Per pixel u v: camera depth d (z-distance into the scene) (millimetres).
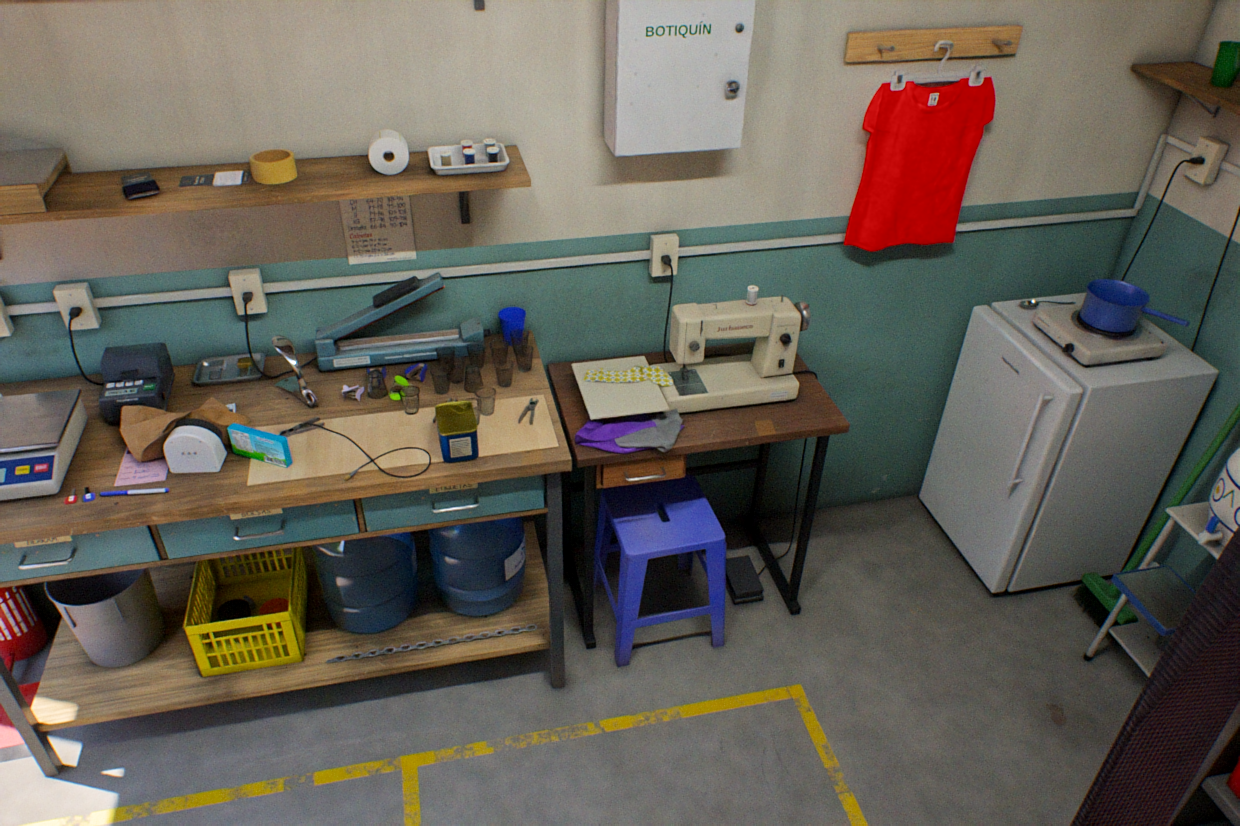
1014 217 2718
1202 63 2516
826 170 2492
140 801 2335
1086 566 2918
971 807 2348
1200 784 2187
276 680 2423
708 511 2611
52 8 1887
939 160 2469
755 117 2358
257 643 2515
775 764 2442
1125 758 197
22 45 1914
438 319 2500
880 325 2847
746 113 2347
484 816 2313
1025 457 2646
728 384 2458
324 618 2598
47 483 1949
